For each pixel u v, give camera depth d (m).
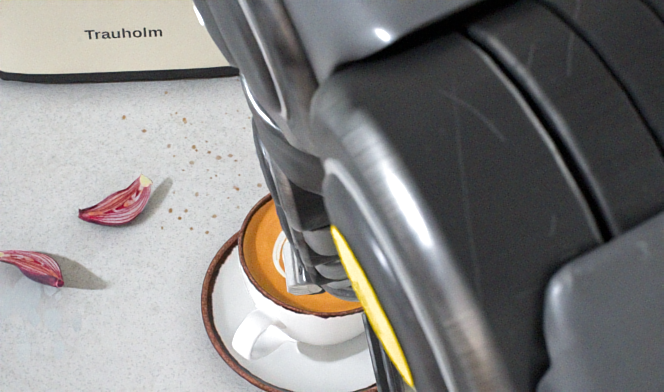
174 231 0.764
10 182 0.785
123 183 0.791
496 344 0.098
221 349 0.679
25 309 0.712
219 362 0.695
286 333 0.667
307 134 0.150
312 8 0.123
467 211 0.099
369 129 0.105
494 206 0.099
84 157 0.806
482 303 0.098
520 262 0.098
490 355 0.099
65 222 0.764
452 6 0.112
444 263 0.098
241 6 0.143
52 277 0.706
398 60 0.112
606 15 0.107
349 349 0.697
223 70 0.859
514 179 0.099
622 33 0.105
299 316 0.634
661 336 0.096
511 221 0.098
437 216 0.099
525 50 0.107
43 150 0.808
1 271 0.732
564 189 0.099
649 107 0.101
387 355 0.465
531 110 0.105
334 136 0.112
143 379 0.683
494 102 0.103
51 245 0.749
